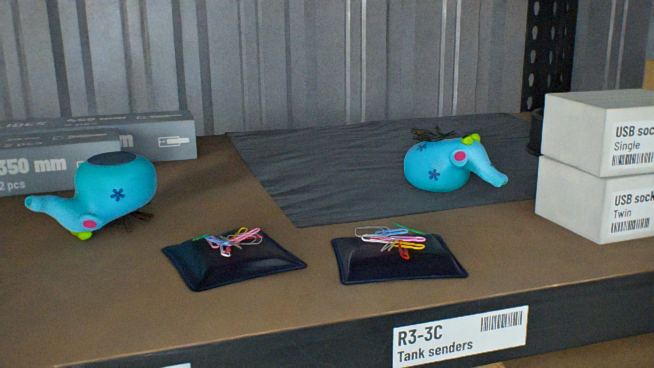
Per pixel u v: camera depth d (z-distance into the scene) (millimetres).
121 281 467
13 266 496
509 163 770
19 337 392
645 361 666
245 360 394
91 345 382
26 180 673
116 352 374
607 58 1484
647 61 1030
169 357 379
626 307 476
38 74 1139
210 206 630
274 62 1257
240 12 1216
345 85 1314
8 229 575
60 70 1159
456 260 491
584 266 482
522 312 447
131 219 596
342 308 423
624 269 476
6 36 1108
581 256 501
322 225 573
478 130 954
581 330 469
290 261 486
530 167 751
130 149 788
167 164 788
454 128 970
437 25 1337
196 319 411
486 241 533
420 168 649
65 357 370
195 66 1240
